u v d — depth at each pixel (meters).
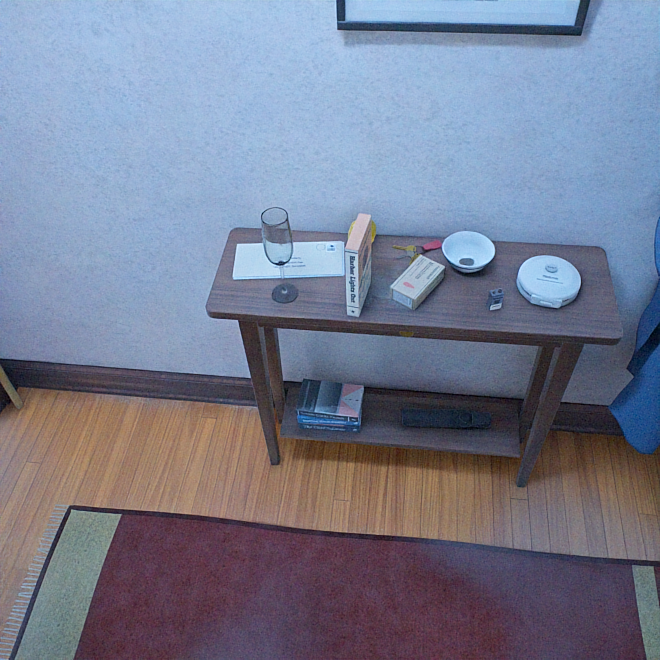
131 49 1.232
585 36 1.112
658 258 1.311
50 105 1.350
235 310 1.364
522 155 1.308
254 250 1.474
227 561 1.779
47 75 1.296
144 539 1.828
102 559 1.795
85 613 1.702
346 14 1.121
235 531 1.834
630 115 1.213
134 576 1.761
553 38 1.122
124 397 2.152
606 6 1.070
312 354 1.905
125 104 1.327
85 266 1.726
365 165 1.372
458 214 1.443
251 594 1.719
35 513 1.896
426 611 1.675
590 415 1.944
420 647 1.620
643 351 1.646
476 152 1.316
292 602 1.702
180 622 1.680
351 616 1.674
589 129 1.246
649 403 1.444
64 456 2.016
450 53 1.164
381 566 1.755
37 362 2.109
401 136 1.308
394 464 1.957
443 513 1.852
